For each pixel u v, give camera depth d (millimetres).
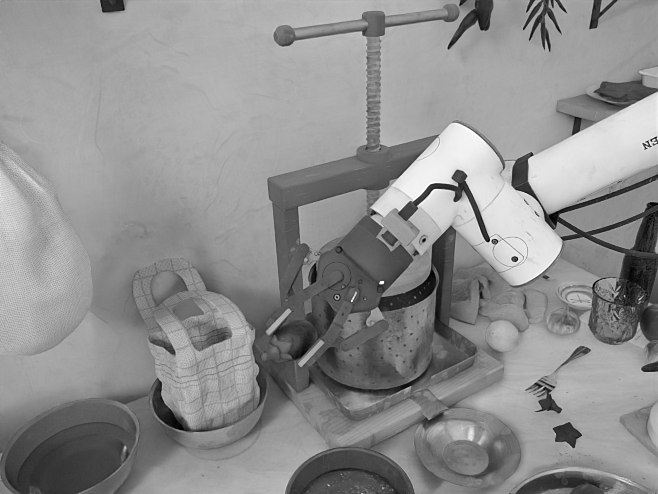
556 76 1289
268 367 1034
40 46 757
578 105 1281
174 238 961
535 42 1216
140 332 995
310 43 953
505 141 1284
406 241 593
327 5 943
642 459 872
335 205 1108
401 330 903
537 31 1207
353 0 963
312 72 975
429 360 991
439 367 995
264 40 911
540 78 1265
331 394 918
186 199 945
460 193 633
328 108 1018
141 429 956
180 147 907
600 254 1673
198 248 991
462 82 1154
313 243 1116
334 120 1034
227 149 949
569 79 1315
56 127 804
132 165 879
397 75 1067
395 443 914
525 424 939
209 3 846
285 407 988
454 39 1043
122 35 803
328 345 672
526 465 870
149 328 889
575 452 887
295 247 839
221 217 991
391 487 785
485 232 659
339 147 1061
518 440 911
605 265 1711
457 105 1171
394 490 781
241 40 892
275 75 943
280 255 854
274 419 966
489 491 833
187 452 912
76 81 795
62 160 825
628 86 1293
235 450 912
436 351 1032
